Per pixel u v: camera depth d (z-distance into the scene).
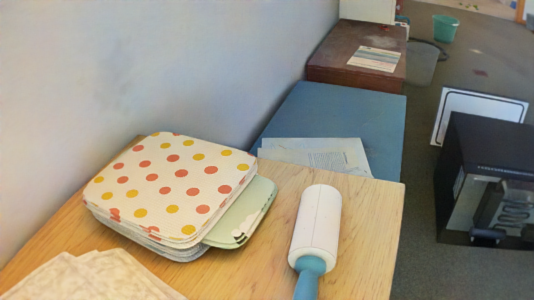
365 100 1.374
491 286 1.144
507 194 1.228
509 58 3.225
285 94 1.534
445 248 1.331
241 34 1.004
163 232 0.378
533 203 1.163
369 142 1.140
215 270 0.391
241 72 1.058
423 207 1.537
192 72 0.800
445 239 1.355
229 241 0.391
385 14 2.259
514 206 1.197
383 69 1.592
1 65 0.351
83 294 0.318
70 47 0.456
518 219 1.251
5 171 0.384
